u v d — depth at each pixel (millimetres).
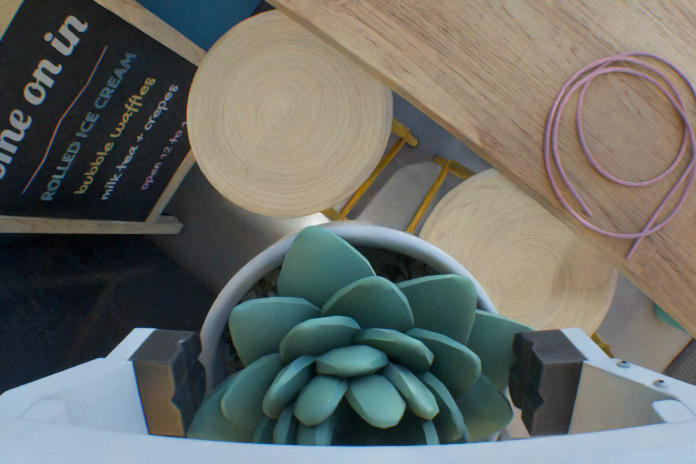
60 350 761
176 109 1062
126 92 883
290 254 98
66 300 893
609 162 392
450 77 399
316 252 97
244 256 1459
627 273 412
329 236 97
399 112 1385
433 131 1381
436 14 395
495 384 105
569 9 384
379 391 79
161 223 1338
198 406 96
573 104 391
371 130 665
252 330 94
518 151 399
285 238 113
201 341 107
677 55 378
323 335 89
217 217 1456
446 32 396
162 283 1264
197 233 1466
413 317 101
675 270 394
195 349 95
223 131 685
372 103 662
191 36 1113
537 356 85
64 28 659
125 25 766
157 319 1091
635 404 71
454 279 96
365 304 93
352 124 668
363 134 667
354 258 100
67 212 950
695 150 377
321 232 97
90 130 862
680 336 1363
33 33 616
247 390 91
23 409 61
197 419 96
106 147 936
